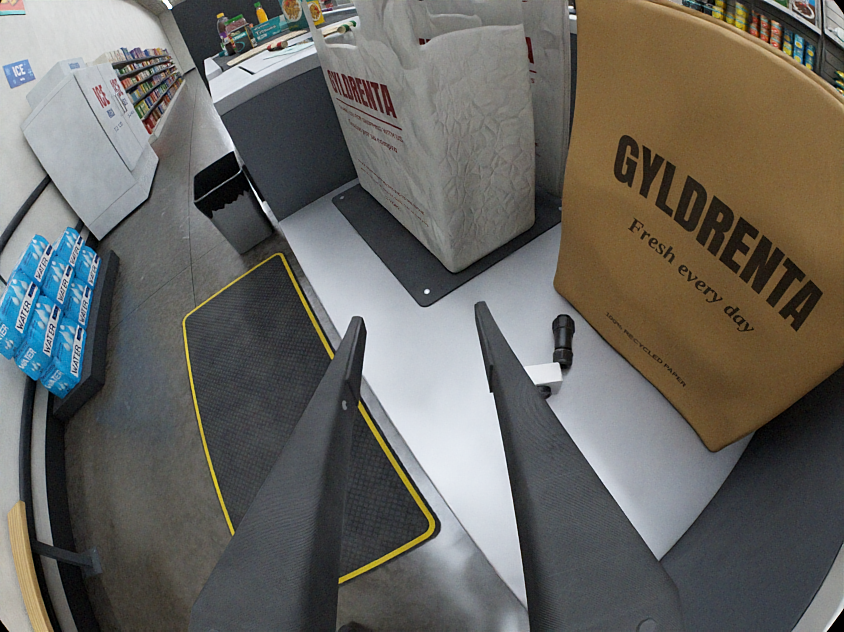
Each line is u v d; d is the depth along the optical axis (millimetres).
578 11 172
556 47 318
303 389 1060
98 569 697
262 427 1006
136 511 876
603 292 345
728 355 215
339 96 440
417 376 411
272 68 467
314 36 373
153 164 2911
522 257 483
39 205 1481
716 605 95
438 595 663
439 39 269
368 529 785
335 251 565
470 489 325
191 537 815
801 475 114
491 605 623
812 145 77
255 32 1083
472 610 624
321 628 55
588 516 62
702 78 124
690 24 105
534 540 62
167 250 1797
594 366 372
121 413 1154
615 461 306
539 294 442
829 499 63
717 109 129
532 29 324
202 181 1466
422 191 402
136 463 999
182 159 2836
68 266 1387
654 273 262
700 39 107
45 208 1569
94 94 1561
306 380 1077
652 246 251
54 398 1168
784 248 128
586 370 371
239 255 1555
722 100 121
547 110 406
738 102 111
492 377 115
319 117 556
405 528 773
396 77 284
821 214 91
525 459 79
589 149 259
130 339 1415
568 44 308
